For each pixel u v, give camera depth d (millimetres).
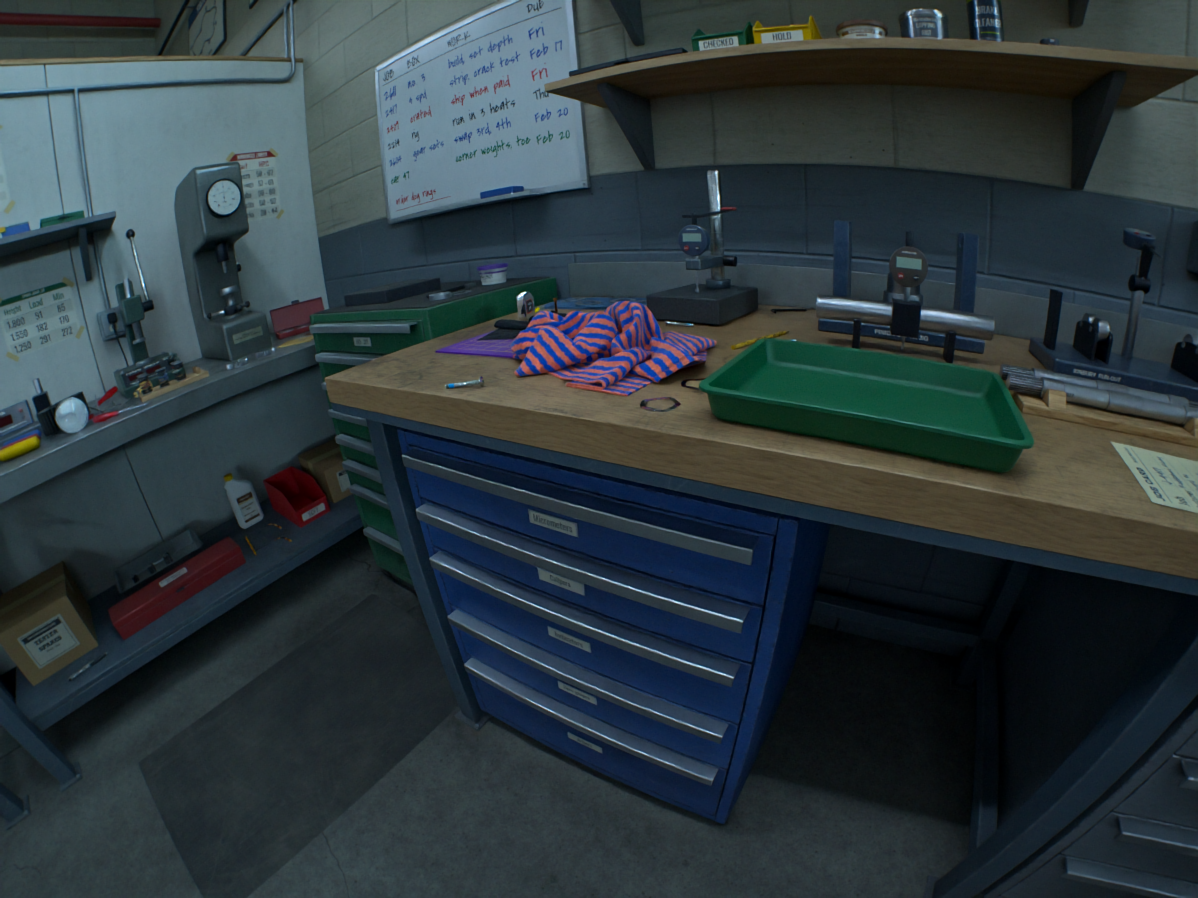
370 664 1304
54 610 875
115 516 1344
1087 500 271
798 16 753
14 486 663
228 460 1761
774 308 1015
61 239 995
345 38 1407
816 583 1057
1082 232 621
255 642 1368
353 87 1484
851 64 654
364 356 1172
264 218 1685
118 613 1043
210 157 1403
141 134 1140
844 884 645
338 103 1558
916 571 1098
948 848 642
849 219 903
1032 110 585
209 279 1373
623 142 1099
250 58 1376
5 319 904
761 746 921
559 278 1361
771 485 418
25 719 679
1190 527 209
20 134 790
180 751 925
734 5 808
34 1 1593
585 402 544
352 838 805
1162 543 225
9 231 782
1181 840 258
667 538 535
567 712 840
